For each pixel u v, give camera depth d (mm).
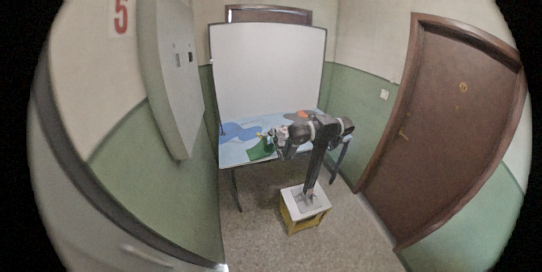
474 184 279
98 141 172
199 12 923
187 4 776
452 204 464
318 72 1605
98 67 146
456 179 483
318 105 1855
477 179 264
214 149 1853
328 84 1840
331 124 687
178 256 405
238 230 1269
